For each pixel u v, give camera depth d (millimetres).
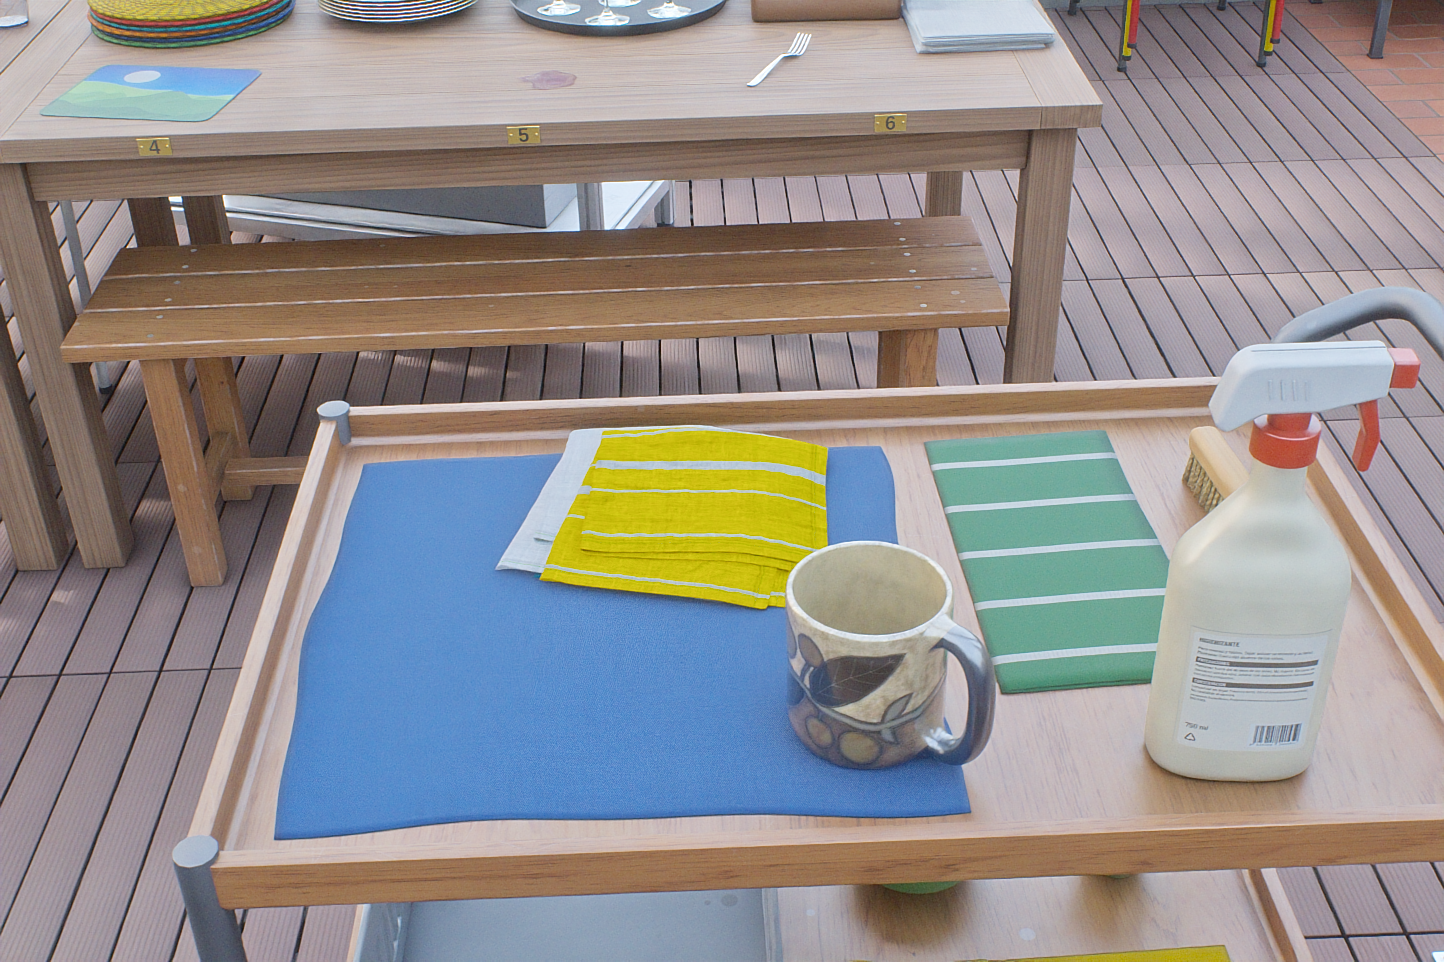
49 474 2999
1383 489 2865
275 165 2406
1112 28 4926
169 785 2322
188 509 2621
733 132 2332
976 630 1109
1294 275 3551
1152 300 3469
